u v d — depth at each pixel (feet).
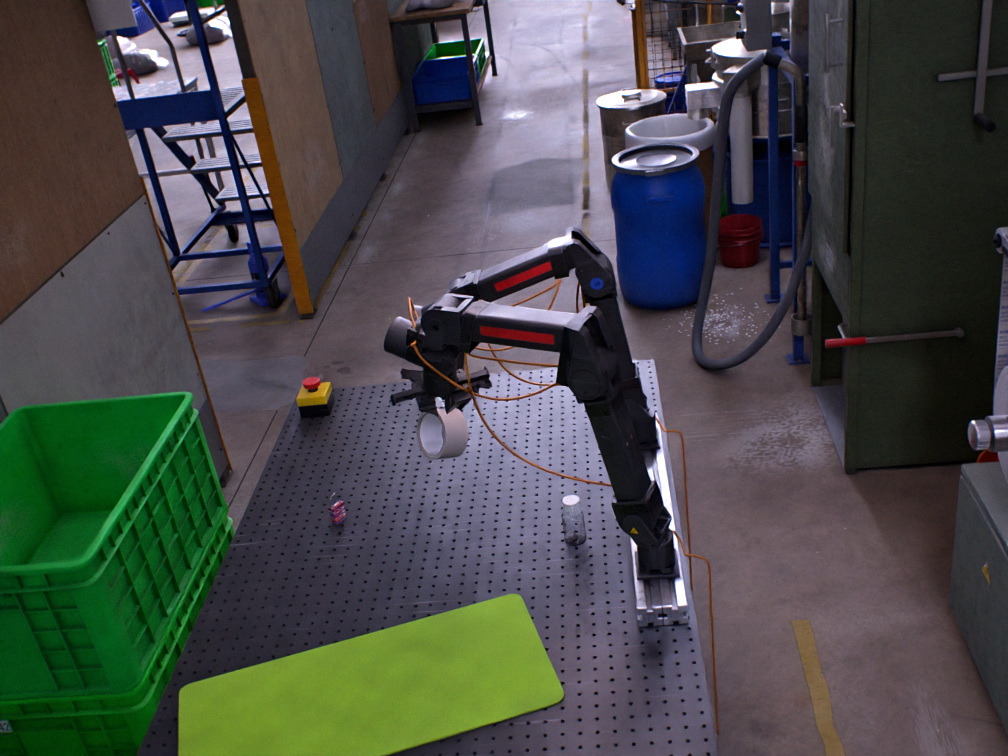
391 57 23.345
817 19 9.986
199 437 7.662
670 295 14.510
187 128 17.585
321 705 5.356
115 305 9.808
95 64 9.814
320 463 7.437
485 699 5.251
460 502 6.800
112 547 6.261
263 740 5.197
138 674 6.412
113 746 6.631
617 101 18.541
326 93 17.736
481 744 5.016
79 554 7.678
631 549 5.957
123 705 6.451
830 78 9.625
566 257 6.230
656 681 5.229
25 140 8.539
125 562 6.376
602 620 5.663
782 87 14.775
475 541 6.417
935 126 9.018
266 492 7.194
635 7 18.688
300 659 5.675
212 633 5.971
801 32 11.659
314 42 17.280
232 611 6.121
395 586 6.134
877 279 9.720
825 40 9.021
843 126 9.063
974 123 8.987
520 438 7.395
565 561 6.140
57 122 9.055
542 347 5.276
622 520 5.602
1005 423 6.865
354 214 18.924
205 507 7.654
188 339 11.364
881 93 8.911
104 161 9.830
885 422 10.442
